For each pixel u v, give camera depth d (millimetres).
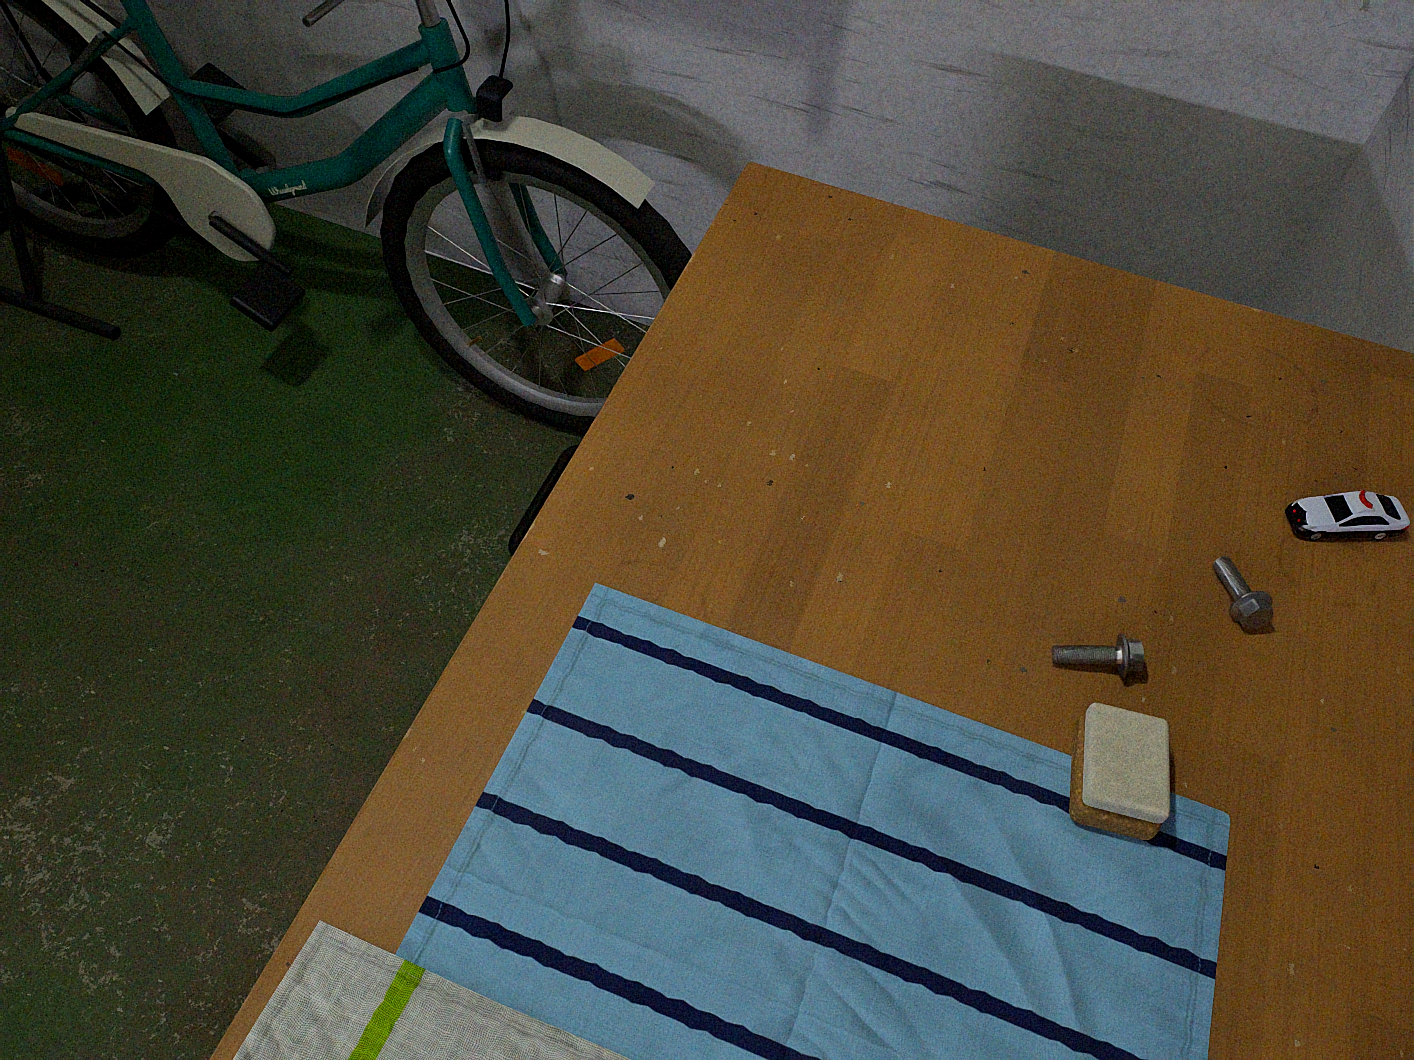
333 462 1823
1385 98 1377
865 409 873
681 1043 598
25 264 1904
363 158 1610
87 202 2132
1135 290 976
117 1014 1333
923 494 828
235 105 1626
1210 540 823
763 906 643
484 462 1846
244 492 1776
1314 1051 622
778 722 710
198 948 1380
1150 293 976
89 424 1830
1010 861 669
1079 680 746
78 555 1687
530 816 663
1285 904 668
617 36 1668
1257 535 829
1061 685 743
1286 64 1387
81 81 2122
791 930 636
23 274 1914
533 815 663
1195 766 716
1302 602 797
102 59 1659
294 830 1472
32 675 1571
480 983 608
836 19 1536
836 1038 605
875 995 619
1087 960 639
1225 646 770
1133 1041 616
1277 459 874
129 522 1728
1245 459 871
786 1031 605
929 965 631
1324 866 684
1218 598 793
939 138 1606
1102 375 913
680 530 792
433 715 697
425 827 655
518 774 677
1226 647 770
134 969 1362
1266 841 690
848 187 1712
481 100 1466
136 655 1600
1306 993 640
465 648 725
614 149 1811
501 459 1853
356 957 610
